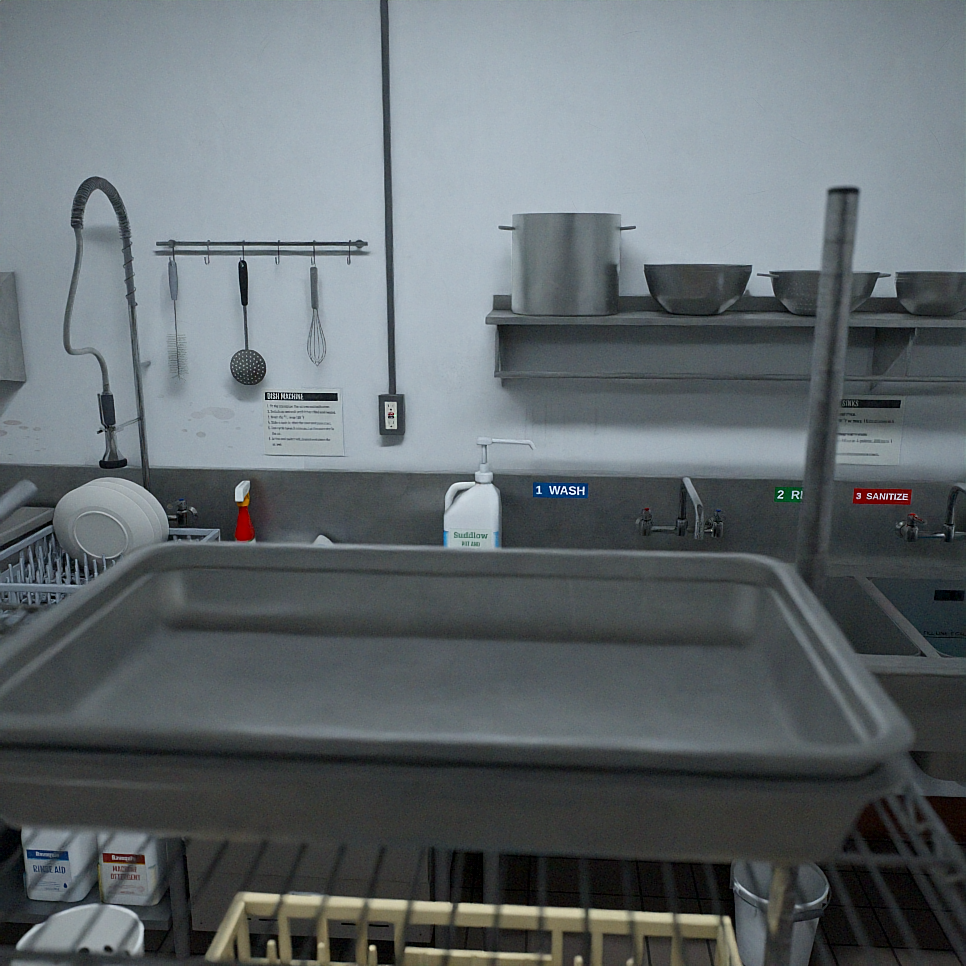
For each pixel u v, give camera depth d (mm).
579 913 960
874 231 2596
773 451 2757
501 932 2592
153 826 531
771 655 704
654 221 2631
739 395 2726
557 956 972
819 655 618
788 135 2555
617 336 2712
